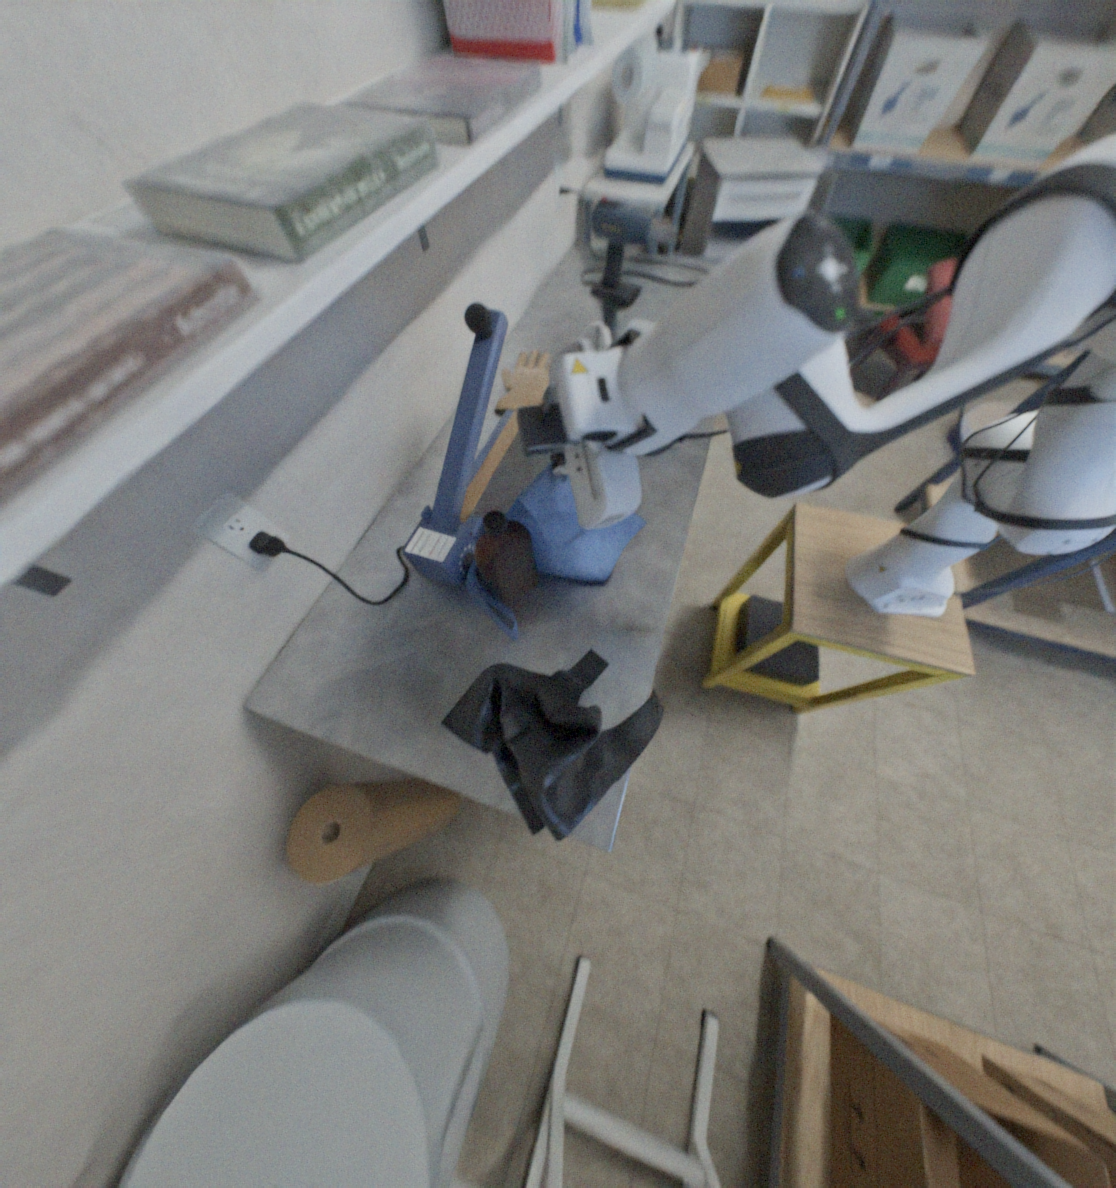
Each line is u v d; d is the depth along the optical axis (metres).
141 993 0.574
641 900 1.146
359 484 0.694
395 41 0.522
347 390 0.611
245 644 0.570
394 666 0.607
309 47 0.431
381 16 0.495
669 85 1.138
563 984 1.061
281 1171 0.532
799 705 1.295
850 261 0.216
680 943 1.101
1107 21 1.494
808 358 0.232
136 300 0.213
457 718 0.565
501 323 0.577
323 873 0.685
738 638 1.355
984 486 0.606
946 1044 0.904
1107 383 0.421
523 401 0.876
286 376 0.513
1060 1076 0.880
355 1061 0.580
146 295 0.215
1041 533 0.532
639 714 0.569
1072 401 0.454
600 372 0.299
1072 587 1.407
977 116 1.637
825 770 1.309
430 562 0.597
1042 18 1.528
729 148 1.631
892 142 1.632
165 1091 0.675
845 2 1.457
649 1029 1.020
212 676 0.536
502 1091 0.969
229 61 0.372
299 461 0.568
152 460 0.405
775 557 1.705
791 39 1.731
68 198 0.307
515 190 0.891
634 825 1.235
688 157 1.316
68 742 0.407
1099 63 1.338
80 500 0.191
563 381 0.294
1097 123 1.604
